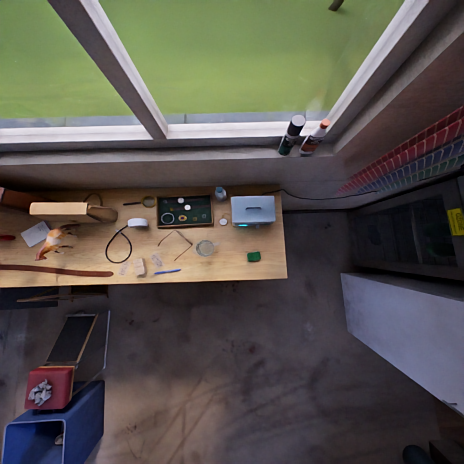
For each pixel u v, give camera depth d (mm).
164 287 1745
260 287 1746
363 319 1411
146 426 1565
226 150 723
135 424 1567
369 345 1357
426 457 1448
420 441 1551
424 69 372
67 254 945
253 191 1000
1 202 731
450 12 324
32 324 1691
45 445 1431
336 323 1697
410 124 542
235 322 1697
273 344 1668
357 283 1466
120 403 1591
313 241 1816
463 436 1557
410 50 387
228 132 671
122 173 820
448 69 373
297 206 1593
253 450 1539
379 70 429
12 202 764
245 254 947
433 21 338
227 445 1544
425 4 314
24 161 714
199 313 1708
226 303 1723
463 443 1549
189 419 1573
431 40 356
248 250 950
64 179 867
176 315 1705
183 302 1724
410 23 341
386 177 612
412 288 1050
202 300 1727
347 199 1402
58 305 1717
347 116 579
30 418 1252
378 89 482
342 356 1653
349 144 639
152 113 549
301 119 551
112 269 933
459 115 366
